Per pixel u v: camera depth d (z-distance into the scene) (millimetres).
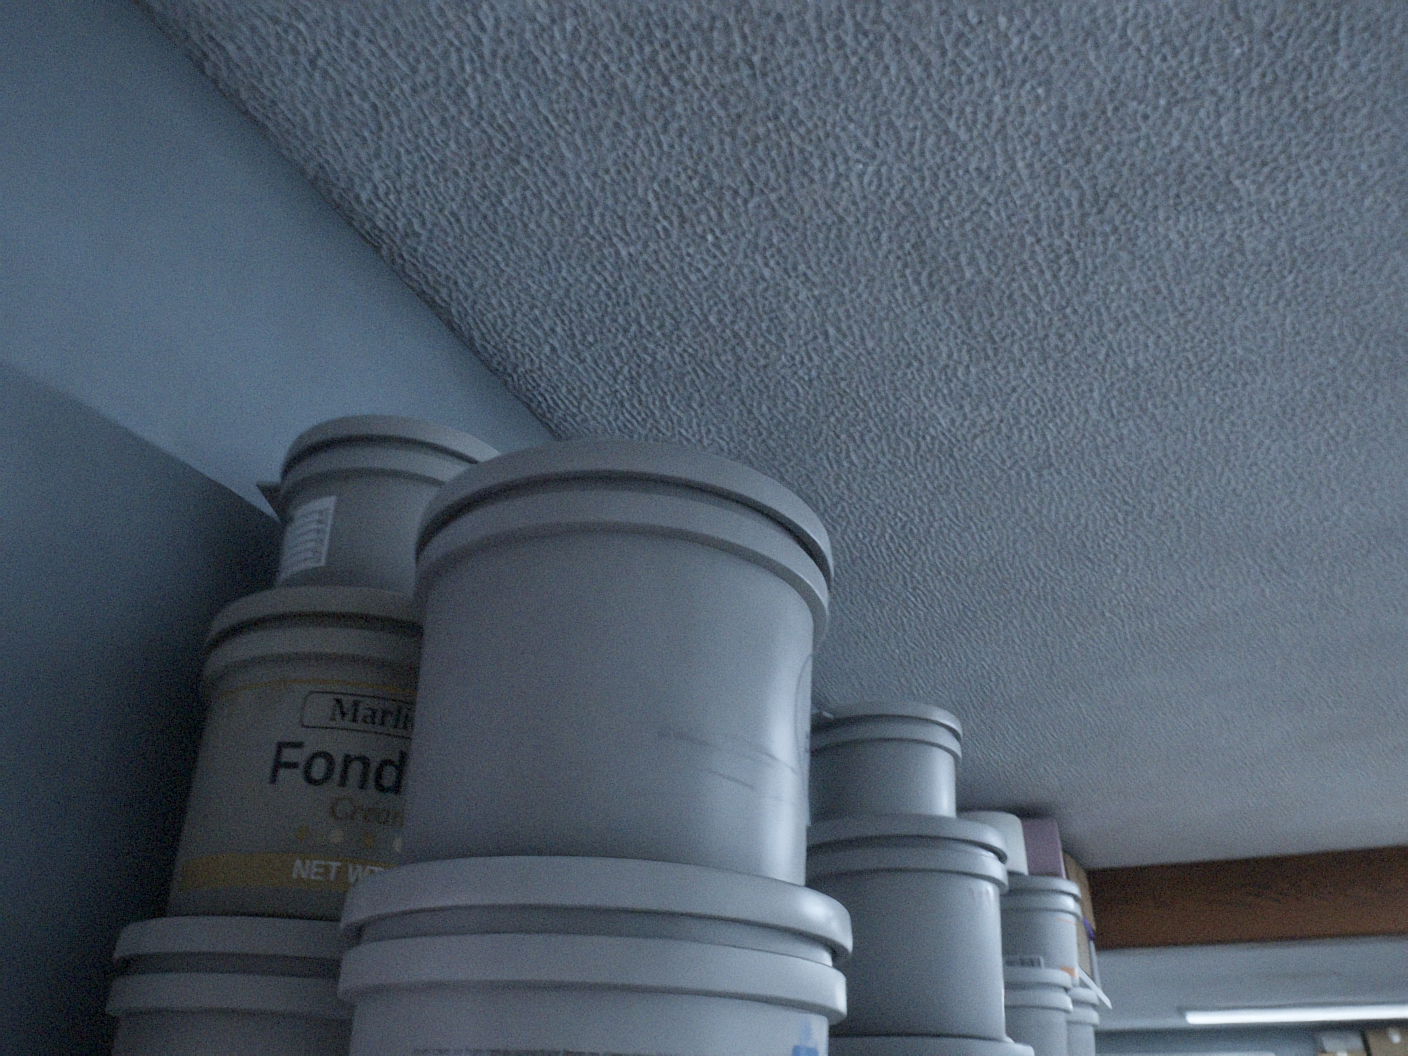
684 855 308
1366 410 896
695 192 710
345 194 719
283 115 662
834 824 648
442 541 374
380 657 455
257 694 455
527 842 305
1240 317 800
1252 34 594
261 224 661
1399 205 699
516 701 328
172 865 513
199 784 455
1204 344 829
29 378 492
